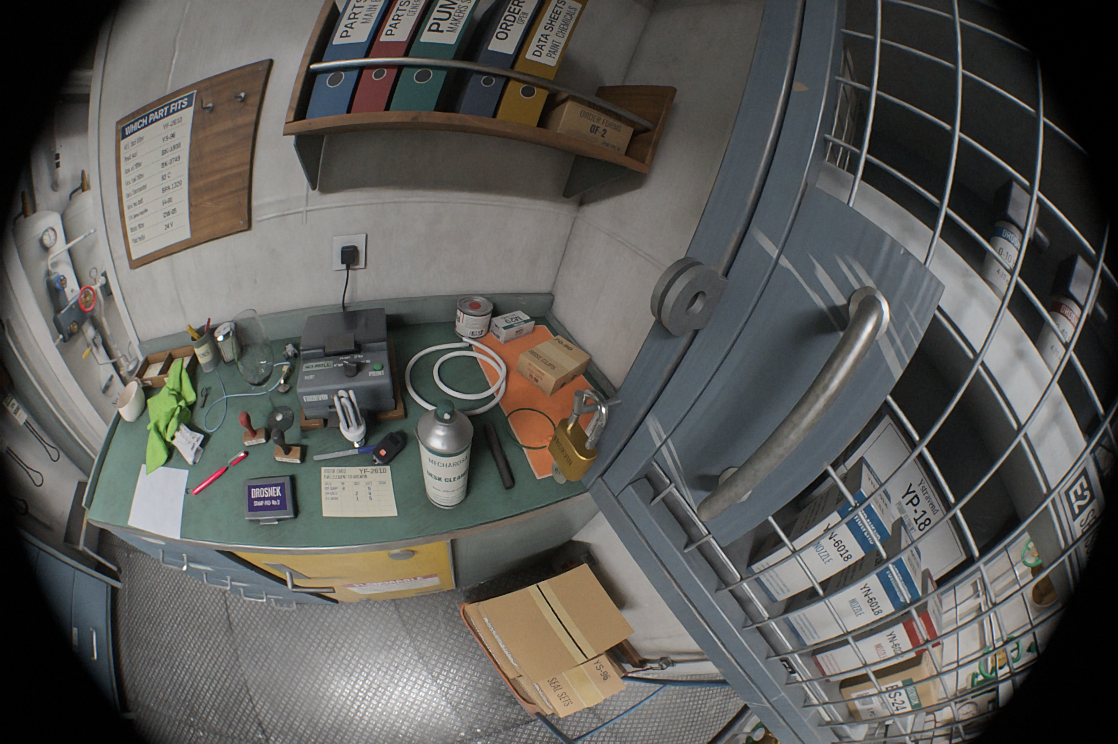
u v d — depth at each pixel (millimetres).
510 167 598
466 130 406
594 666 480
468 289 770
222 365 367
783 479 117
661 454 194
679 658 489
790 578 136
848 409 86
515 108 327
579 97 340
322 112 186
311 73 128
